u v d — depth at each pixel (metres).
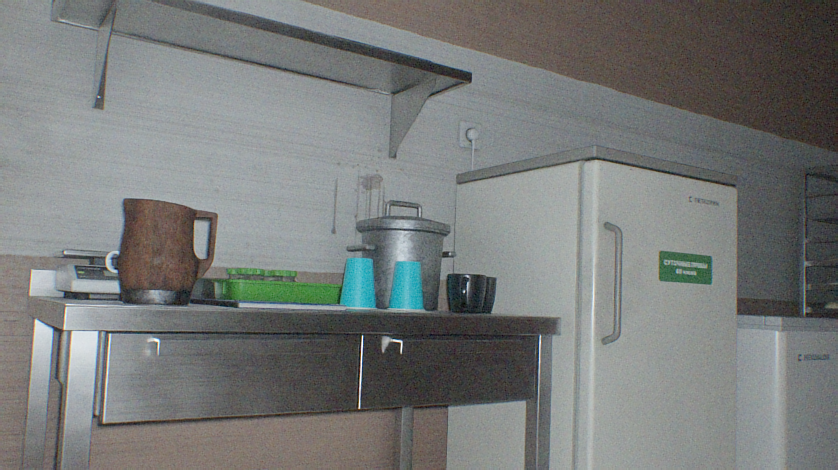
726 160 3.007
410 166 2.134
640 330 1.652
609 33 2.642
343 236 2.001
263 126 1.885
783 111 3.264
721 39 3.025
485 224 1.914
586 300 1.589
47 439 1.577
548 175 1.723
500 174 1.878
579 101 2.540
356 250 1.823
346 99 2.025
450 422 1.977
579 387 1.588
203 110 1.799
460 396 1.444
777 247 3.190
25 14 1.590
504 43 2.358
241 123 1.852
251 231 1.855
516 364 1.529
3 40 1.564
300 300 1.660
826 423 1.951
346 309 1.437
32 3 1.598
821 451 1.931
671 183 1.737
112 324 1.082
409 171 2.131
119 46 1.696
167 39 1.720
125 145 1.693
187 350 1.118
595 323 1.574
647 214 1.684
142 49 1.724
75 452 1.057
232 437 1.804
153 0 1.490
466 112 2.259
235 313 1.187
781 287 3.193
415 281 1.665
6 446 1.534
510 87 2.364
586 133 2.552
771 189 3.183
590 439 1.553
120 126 1.689
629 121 2.682
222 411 1.178
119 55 1.695
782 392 1.848
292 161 1.926
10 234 1.555
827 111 3.479
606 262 1.600
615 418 1.594
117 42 1.694
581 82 2.550
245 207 1.848
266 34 1.660
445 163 2.205
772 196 3.185
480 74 2.297
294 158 1.930
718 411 1.800
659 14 2.806
